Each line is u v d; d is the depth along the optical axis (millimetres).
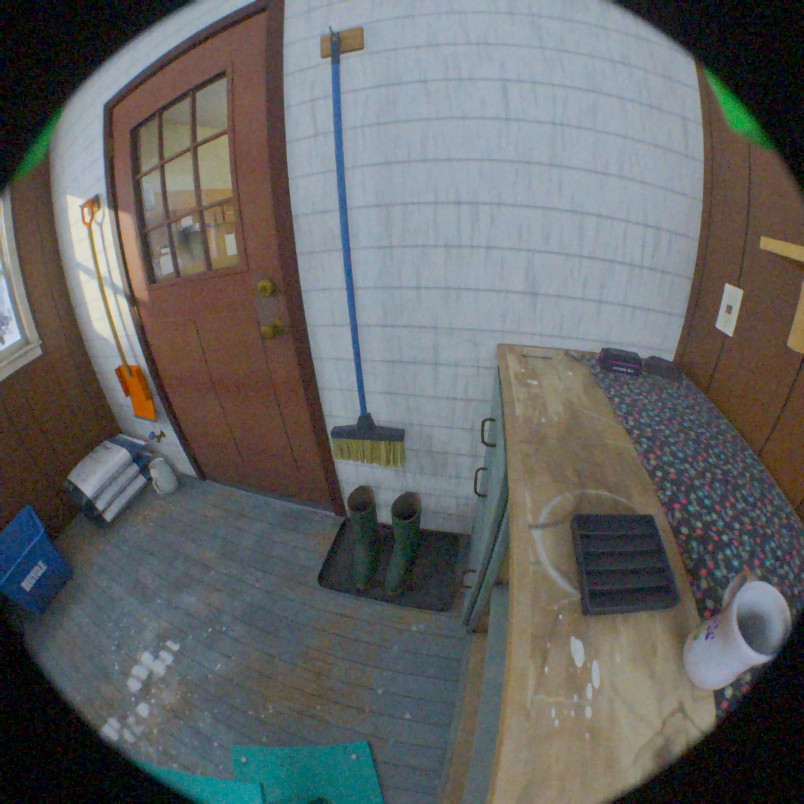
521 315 806
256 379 1130
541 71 447
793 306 269
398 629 970
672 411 516
